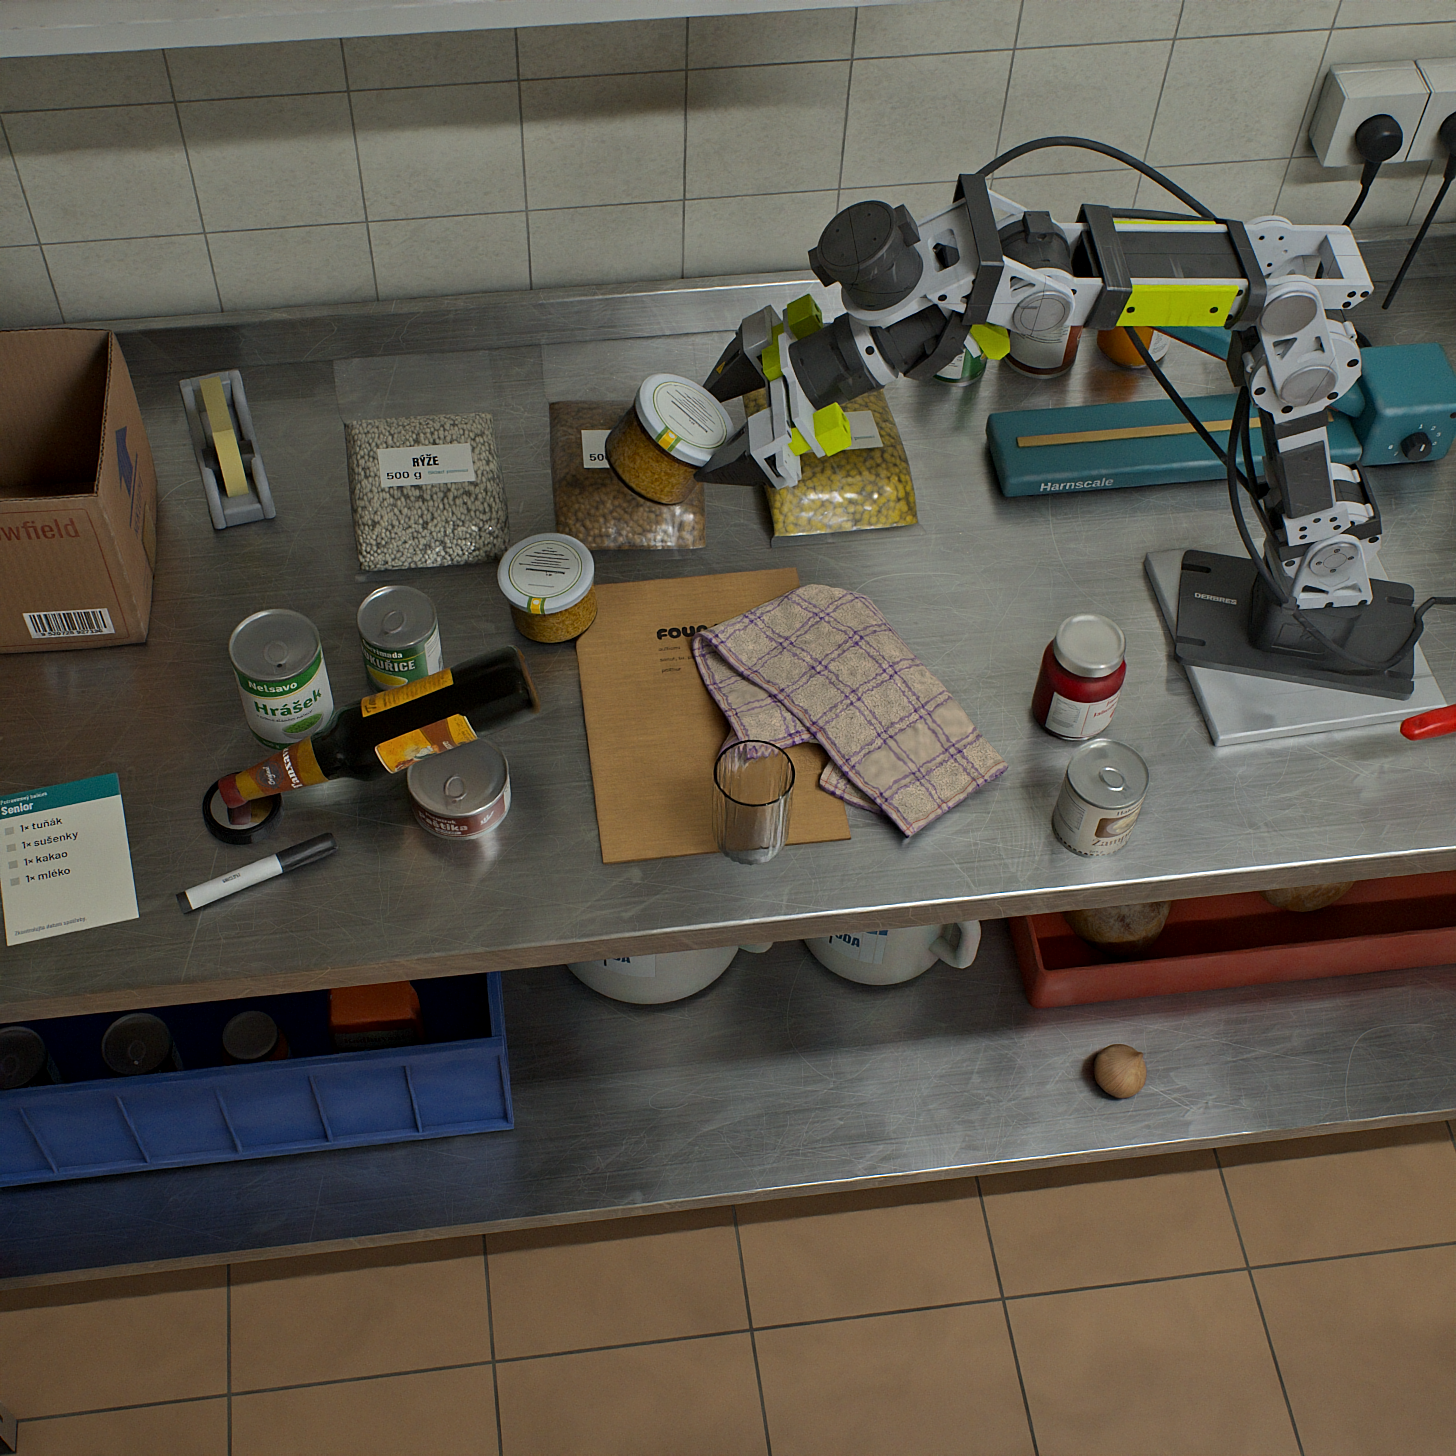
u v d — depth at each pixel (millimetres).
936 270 1484
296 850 1742
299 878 1747
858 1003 2477
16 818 1771
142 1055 2279
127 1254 2279
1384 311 2167
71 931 1712
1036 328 1497
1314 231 1541
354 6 1512
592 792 1804
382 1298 2468
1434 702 1865
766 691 1834
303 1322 2449
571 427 1982
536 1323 2456
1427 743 1859
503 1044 2193
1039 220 1487
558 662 1882
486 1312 2462
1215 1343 2466
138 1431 2373
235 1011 2432
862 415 1998
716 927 1736
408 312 2044
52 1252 2277
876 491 1965
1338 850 1793
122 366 1844
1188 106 2000
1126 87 1971
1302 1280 2513
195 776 1802
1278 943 2526
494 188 1968
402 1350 2434
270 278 2022
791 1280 2495
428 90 1868
